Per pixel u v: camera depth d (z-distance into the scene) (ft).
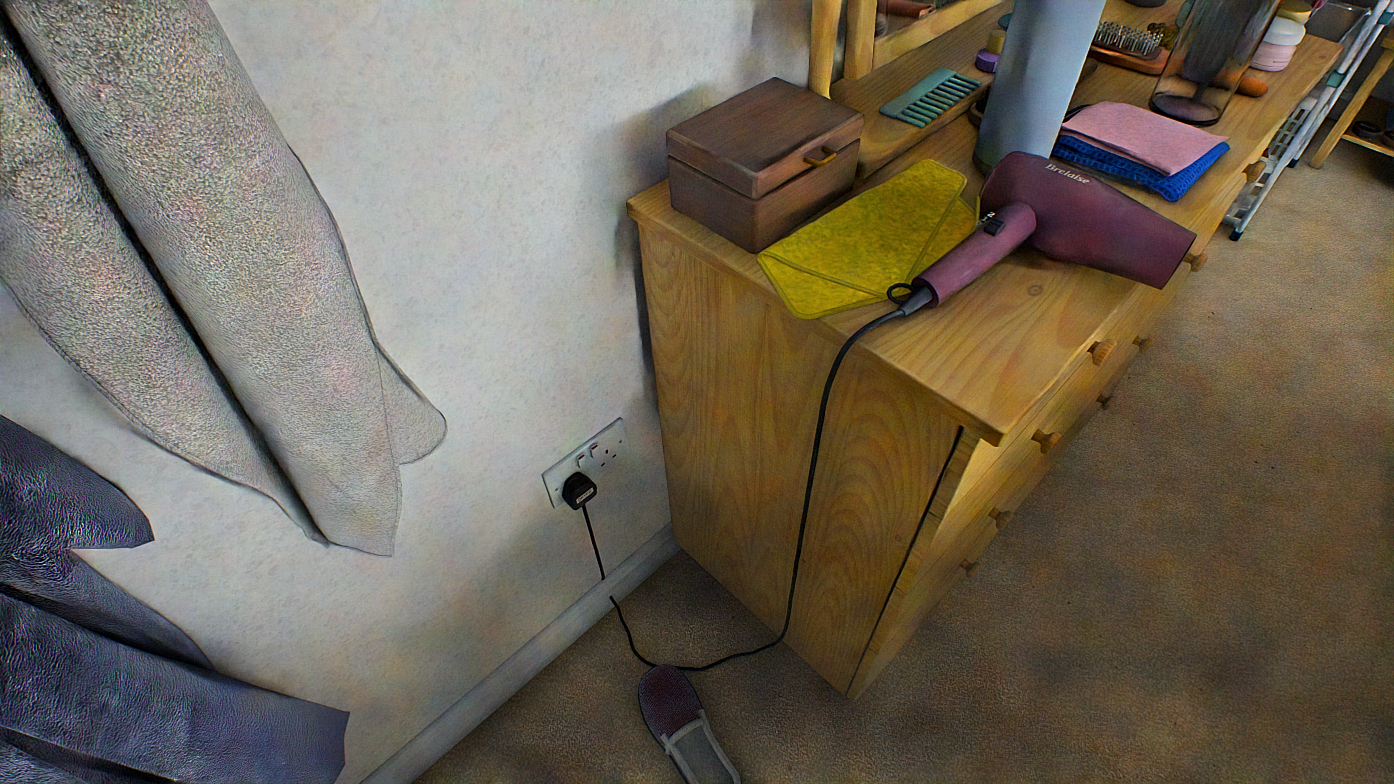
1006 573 4.496
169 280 1.368
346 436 1.753
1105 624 4.248
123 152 1.131
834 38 2.379
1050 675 4.063
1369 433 5.108
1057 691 4.002
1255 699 3.914
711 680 4.120
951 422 1.966
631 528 4.125
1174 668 4.054
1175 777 3.674
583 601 4.135
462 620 3.370
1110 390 4.936
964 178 2.511
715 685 4.101
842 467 2.520
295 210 1.385
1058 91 2.202
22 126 1.029
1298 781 3.623
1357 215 6.887
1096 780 3.686
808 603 3.448
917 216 2.357
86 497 1.476
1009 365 1.921
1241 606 4.281
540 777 3.801
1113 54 3.062
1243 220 6.497
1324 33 7.821
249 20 1.469
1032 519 4.746
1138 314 3.342
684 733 3.702
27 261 1.168
